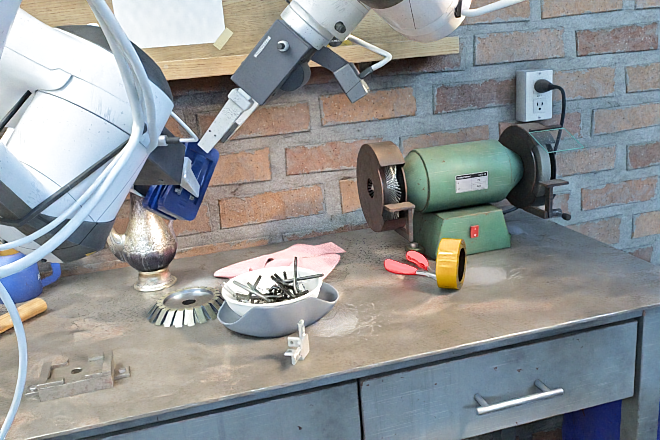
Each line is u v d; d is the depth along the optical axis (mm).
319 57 759
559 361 1074
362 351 956
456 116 1556
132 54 414
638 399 1147
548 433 1880
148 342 1040
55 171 466
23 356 313
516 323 1006
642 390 1141
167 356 989
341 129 1485
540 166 1310
